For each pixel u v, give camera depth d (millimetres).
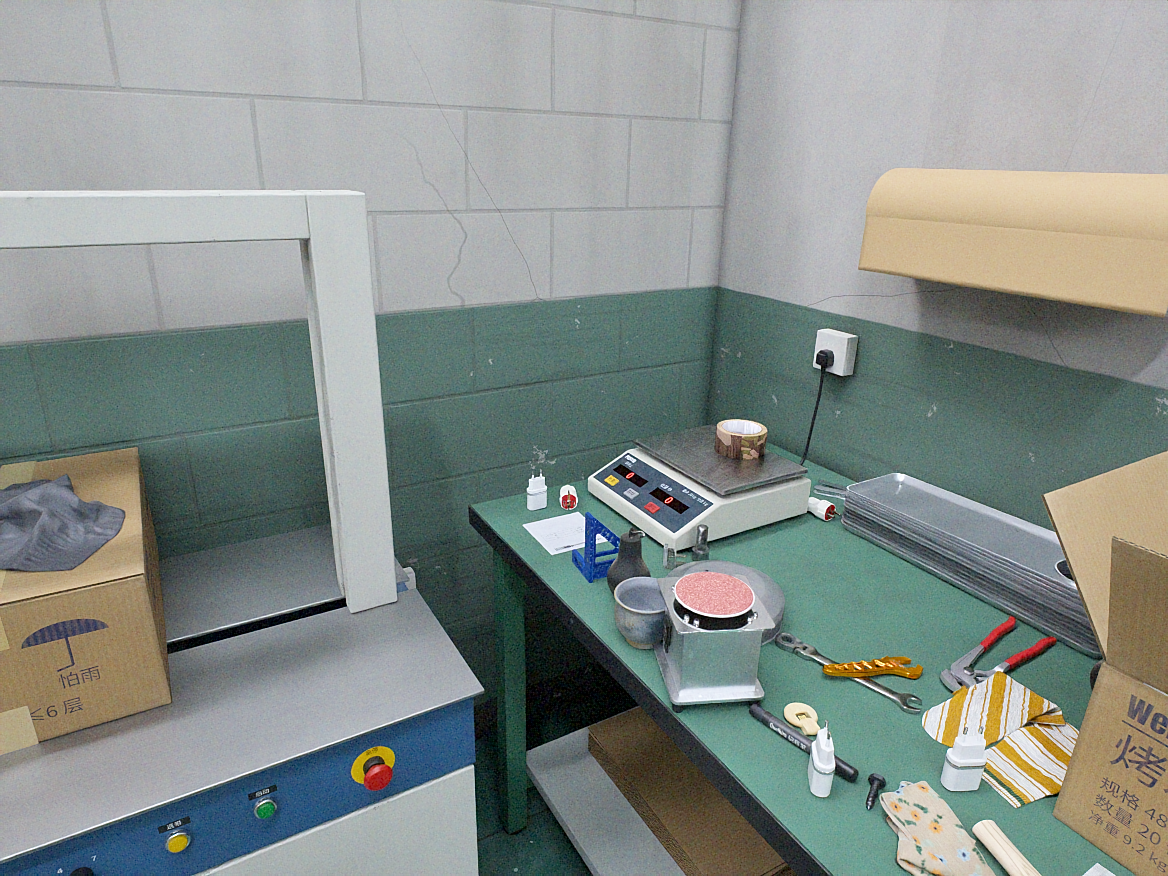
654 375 1944
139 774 893
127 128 1218
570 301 1745
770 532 1402
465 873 1171
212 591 1267
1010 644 1087
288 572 1329
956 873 729
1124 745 723
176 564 1348
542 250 1667
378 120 1408
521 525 1410
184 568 1335
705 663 924
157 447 1393
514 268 1646
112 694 964
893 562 1305
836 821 789
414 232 1509
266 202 958
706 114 1772
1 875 807
